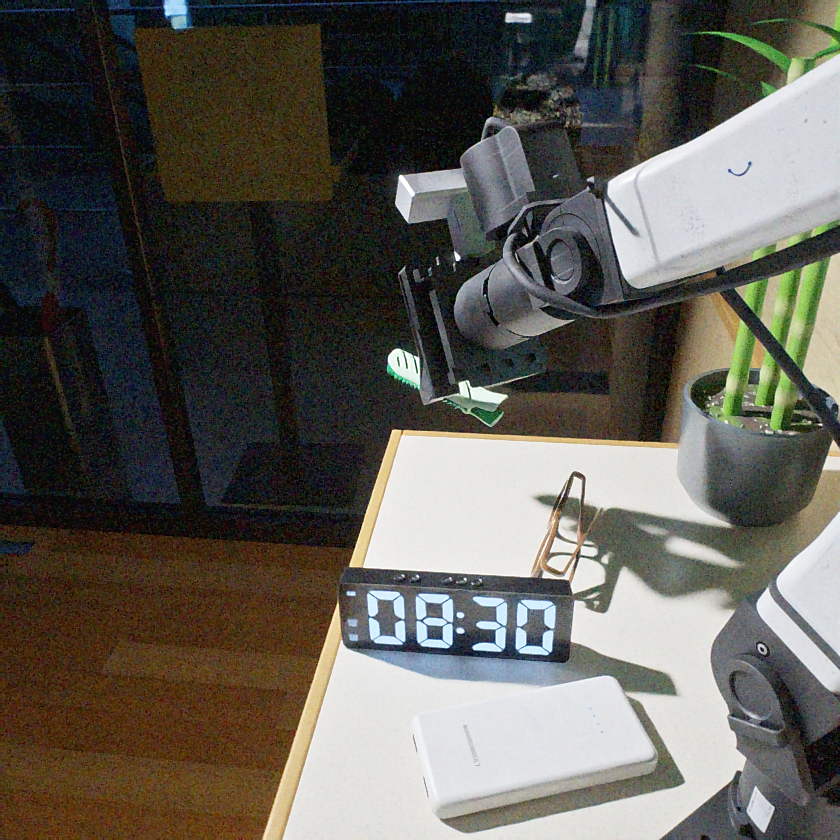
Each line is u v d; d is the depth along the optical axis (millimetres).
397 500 721
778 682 368
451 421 2630
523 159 459
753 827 420
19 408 2194
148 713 1622
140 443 2556
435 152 3353
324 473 2353
